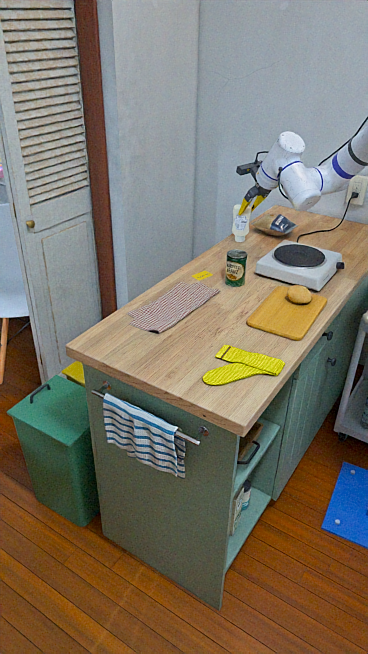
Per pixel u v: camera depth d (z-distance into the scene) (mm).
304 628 1650
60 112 1987
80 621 1661
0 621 1659
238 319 1549
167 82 2188
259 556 1863
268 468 1871
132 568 1819
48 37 1829
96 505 1975
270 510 2033
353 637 1629
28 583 1768
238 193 2525
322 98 2099
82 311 2493
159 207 2439
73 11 1879
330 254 1825
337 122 2109
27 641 1608
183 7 2120
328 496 2093
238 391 1262
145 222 2380
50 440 1719
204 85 2364
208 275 1795
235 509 1704
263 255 1943
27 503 2048
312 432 2143
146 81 2070
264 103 2244
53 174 2075
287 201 2397
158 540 1704
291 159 1673
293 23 2030
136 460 1548
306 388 1751
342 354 2161
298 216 2302
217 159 2503
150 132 2198
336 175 1672
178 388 1270
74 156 2123
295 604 1716
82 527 1958
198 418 1288
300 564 1838
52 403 1827
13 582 1770
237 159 2443
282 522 1986
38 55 1827
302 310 1571
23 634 1626
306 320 1522
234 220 2006
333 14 1938
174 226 2610
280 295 1650
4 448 2298
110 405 1381
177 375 1314
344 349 2164
